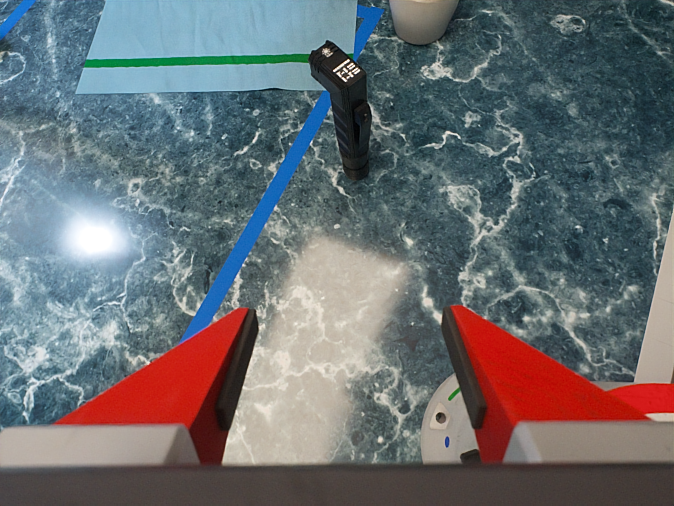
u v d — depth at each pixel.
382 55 0.482
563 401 0.069
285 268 0.404
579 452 0.057
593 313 0.365
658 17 0.466
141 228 0.433
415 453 0.340
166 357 0.084
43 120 0.493
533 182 0.412
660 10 0.469
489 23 0.484
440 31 0.464
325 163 0.440
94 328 0.400
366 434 0.348
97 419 0.068
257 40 0.505
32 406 0.380
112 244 0.430
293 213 0.423
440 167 0.426
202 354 0.085
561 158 0.418
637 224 0.388
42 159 0.474
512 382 0.074
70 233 0.438
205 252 0.417
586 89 0.442
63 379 0.386
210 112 0.476
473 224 0.402
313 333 0.380
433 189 0.419
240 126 0.466
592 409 0.068
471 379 0.082
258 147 0.454
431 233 0.403
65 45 0.532
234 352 0.090
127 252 0.425
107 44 0.525
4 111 0.503
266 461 0.348
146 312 0.401
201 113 0.477
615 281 0.372
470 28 0.484
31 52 0.533
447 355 0.364
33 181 0.465
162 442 0.059
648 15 0.468
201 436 0.070
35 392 0.385
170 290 0.407
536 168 0.417
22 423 0.376
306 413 0.358
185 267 0.414
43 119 0.494
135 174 0.456
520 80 0.454
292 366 0.372
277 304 0.393
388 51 0.483
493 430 0.073
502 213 0.404
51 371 0.390
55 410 0.377
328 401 0.359
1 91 0.515
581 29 0.469
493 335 0.090
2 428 0.376
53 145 0.480
